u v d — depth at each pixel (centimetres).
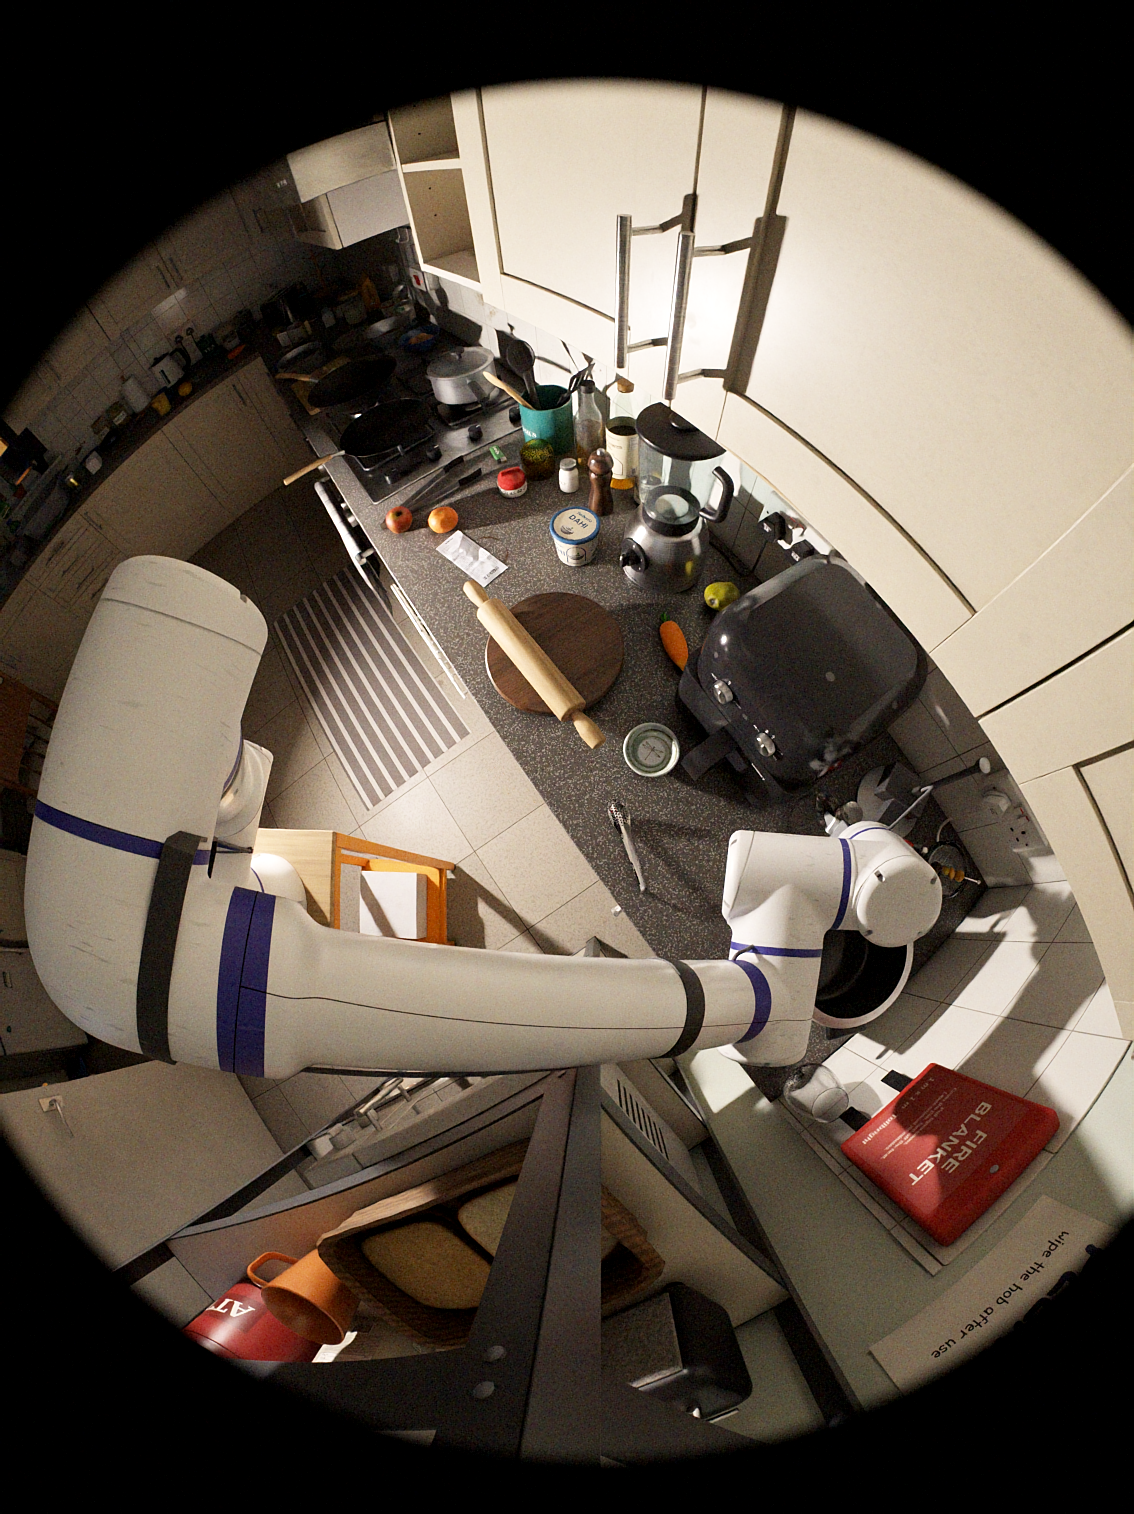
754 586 96.7
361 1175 34.4
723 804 86.2
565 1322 9.3
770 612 60.6
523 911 170.0
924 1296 19.2
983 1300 14.1
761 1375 19.5
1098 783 23.6
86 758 14.9
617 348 33.8
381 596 148.1
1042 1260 13.4
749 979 42.3
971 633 28.7
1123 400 8.8
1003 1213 21.9
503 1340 8.1
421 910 150.4
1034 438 15.6
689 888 82.9
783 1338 23.6
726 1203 52.0
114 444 130.4
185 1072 123.9
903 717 82.5
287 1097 150.0
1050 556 19.2
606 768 87.9
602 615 90.4
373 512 103.2
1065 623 20.6
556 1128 25.8
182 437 147.4
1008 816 64.3
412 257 99.3
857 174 9.5
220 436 164.5
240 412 161.5
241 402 156.7
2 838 171.3
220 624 20.5
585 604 91.0
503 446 107.6
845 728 56.9
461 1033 26.1
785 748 61.5
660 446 61.0
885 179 8.8
